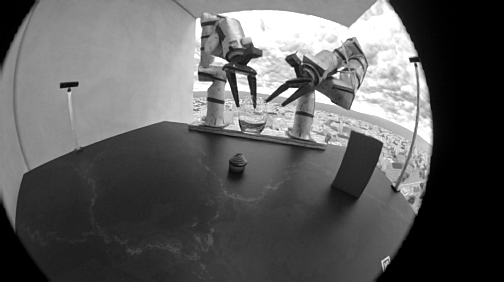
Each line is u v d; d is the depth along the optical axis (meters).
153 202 0.268
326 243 0.118
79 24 0.343
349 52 0.285
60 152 0.493
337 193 0.246
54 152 0.438
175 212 0.248
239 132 0.793
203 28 0.625
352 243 0.076
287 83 0.380
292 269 0.098
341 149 0.577
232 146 0.645
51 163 0.266
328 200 0.234
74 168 0.307
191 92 2.186
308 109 0.598
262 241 0.174
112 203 0.229
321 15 0.844
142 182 0.336
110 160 0.426
